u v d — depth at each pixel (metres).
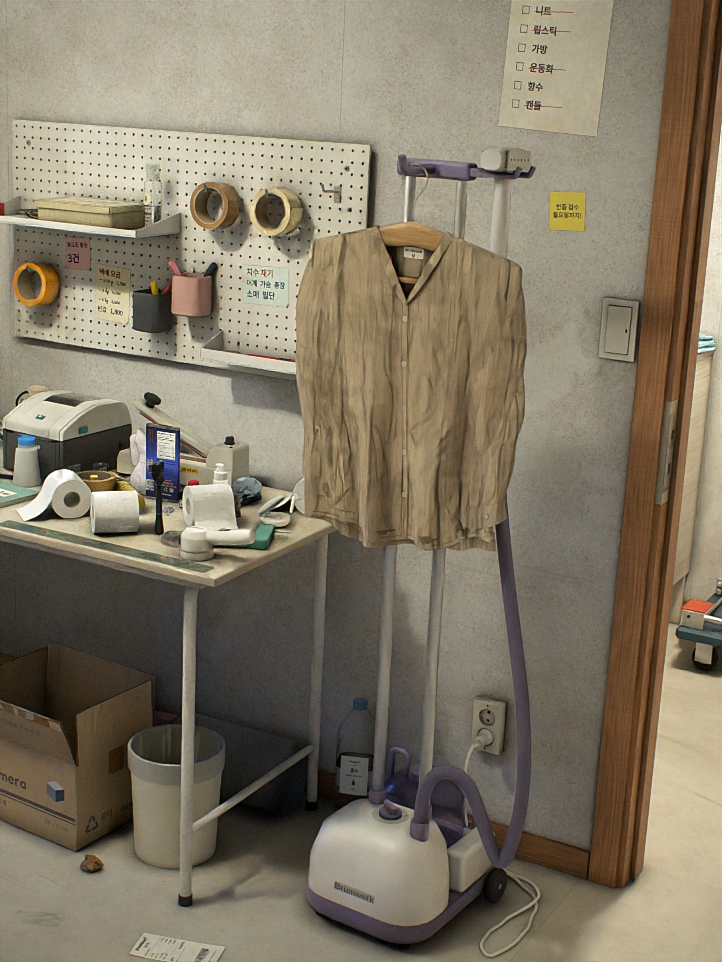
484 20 2.974
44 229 3.617
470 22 2.989
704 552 4.787
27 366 3.761
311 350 2.860
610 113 2.886
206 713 3.705
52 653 3.567
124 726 3.328
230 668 3.638
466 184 2.705
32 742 3.267
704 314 4.627
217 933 2.990
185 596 2.909
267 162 3.267
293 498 3.144
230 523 3.097
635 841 3.235
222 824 3.420
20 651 3.982
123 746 3.335
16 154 3.612
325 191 3.145
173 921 3.025
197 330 3.453
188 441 3.404
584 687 3.170
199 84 3.336
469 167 2.680
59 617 3.886
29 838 3.321
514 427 2.653
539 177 2.984
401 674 3.394
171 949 2.929
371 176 3.170
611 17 2.845
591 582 3.112
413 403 2.771
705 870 3.315
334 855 2.998
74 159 3.528
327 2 3.137
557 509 3.116
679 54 2.786
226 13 3.264
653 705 3.154
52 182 3.575
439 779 2.909
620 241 2.929
